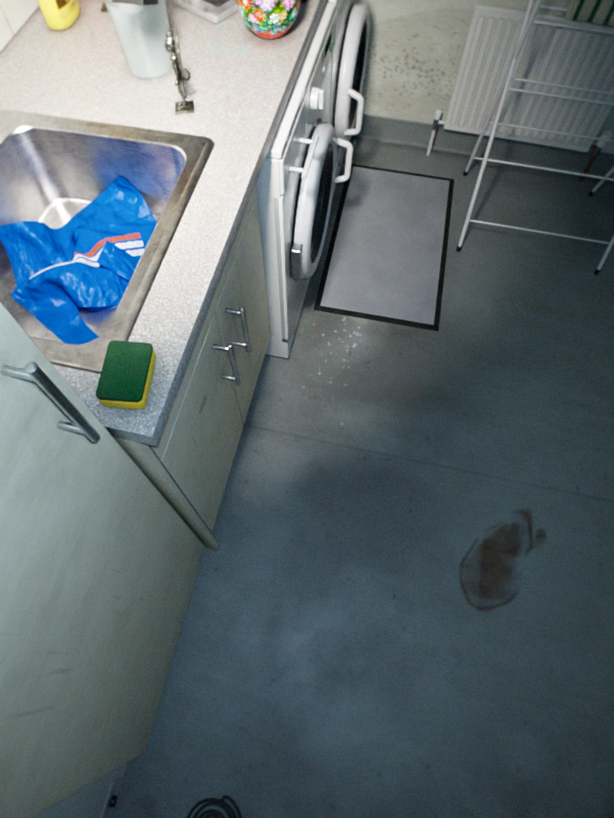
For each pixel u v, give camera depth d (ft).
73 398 2.053
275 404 5.809
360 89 6.461
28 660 2.089
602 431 5.674
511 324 6.284
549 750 4.375
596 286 6.544
